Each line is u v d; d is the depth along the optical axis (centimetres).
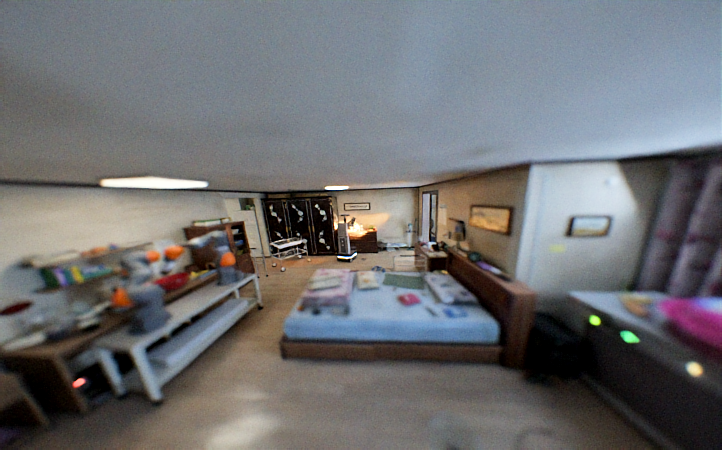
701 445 83.1
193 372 150.6
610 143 87.1
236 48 19.9
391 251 455.7
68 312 146.5
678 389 88.7
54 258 133.6
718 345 79.4
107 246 169.9
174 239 227.5
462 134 65.3
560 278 151.7
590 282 150.6
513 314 133.2
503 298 143.7
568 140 78.8
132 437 109.8
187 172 121.7
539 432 104.9
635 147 98.2
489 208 182.2
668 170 127.7
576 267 148.6
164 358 138.8
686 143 93.4
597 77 34.7
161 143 62.4
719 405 78.2
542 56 28.7
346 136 62.6
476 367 145.4
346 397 127.2
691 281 121.7
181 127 50.0
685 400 86.9
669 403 91.7
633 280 147.5
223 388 136.6
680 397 88.3
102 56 20.2
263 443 104.8
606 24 23.5
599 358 119.9
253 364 155.8
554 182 135.0
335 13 16.5
